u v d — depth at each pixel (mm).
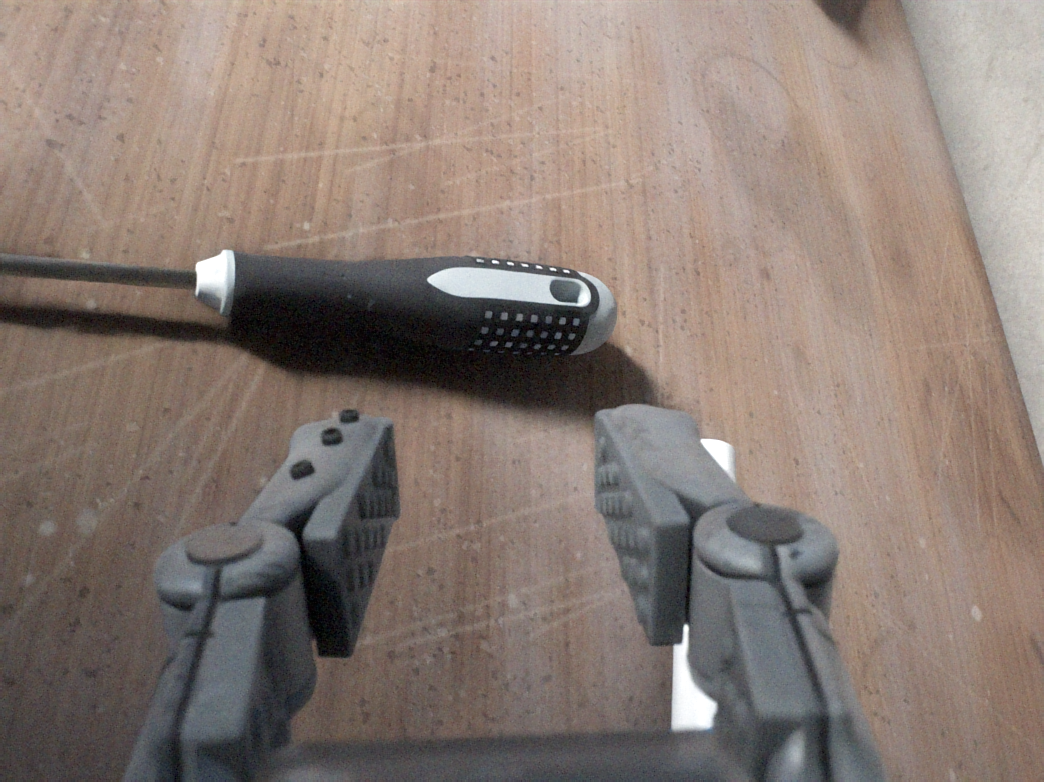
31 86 185
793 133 376
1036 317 413
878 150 421
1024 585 336
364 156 231
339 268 188
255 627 56
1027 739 296
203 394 179
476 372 223
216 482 174
